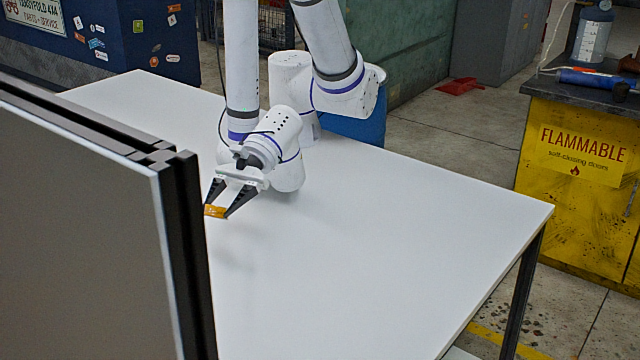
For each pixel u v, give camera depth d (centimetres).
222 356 114.0
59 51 440.5
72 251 55.2
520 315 180.6
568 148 247.5
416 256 142.9
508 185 347.7
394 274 136.7
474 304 127.8
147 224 44.3
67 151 47.8
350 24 363.9
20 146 53.2
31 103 52.8
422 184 173.9
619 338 238.4
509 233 151.9
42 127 48.9
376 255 143.0
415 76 462.0
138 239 46.1
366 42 385.9
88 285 56.0
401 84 446.2
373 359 113.7
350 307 126.6
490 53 483.1
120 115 216.8
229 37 145.1
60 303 62.8
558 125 246.2
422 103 460.2
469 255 143.4
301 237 149.4
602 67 259.9
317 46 158.0
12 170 56.6
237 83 149.5
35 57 465.4
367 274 136.6
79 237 53.0
